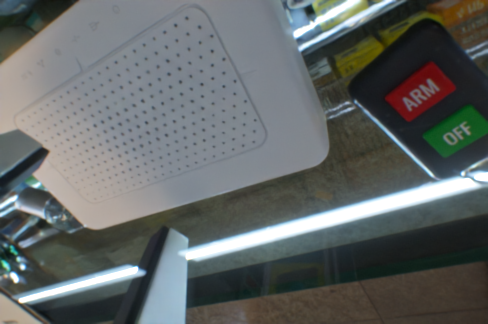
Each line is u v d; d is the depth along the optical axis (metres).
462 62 0.088
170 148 0.109
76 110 0.107
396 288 1.578
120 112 0.104
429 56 0.088
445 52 0.087
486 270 1.382
